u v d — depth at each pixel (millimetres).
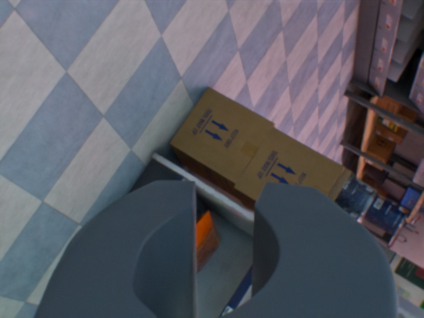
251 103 3066
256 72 2898
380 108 4876
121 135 2057
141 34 1843
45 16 1431
